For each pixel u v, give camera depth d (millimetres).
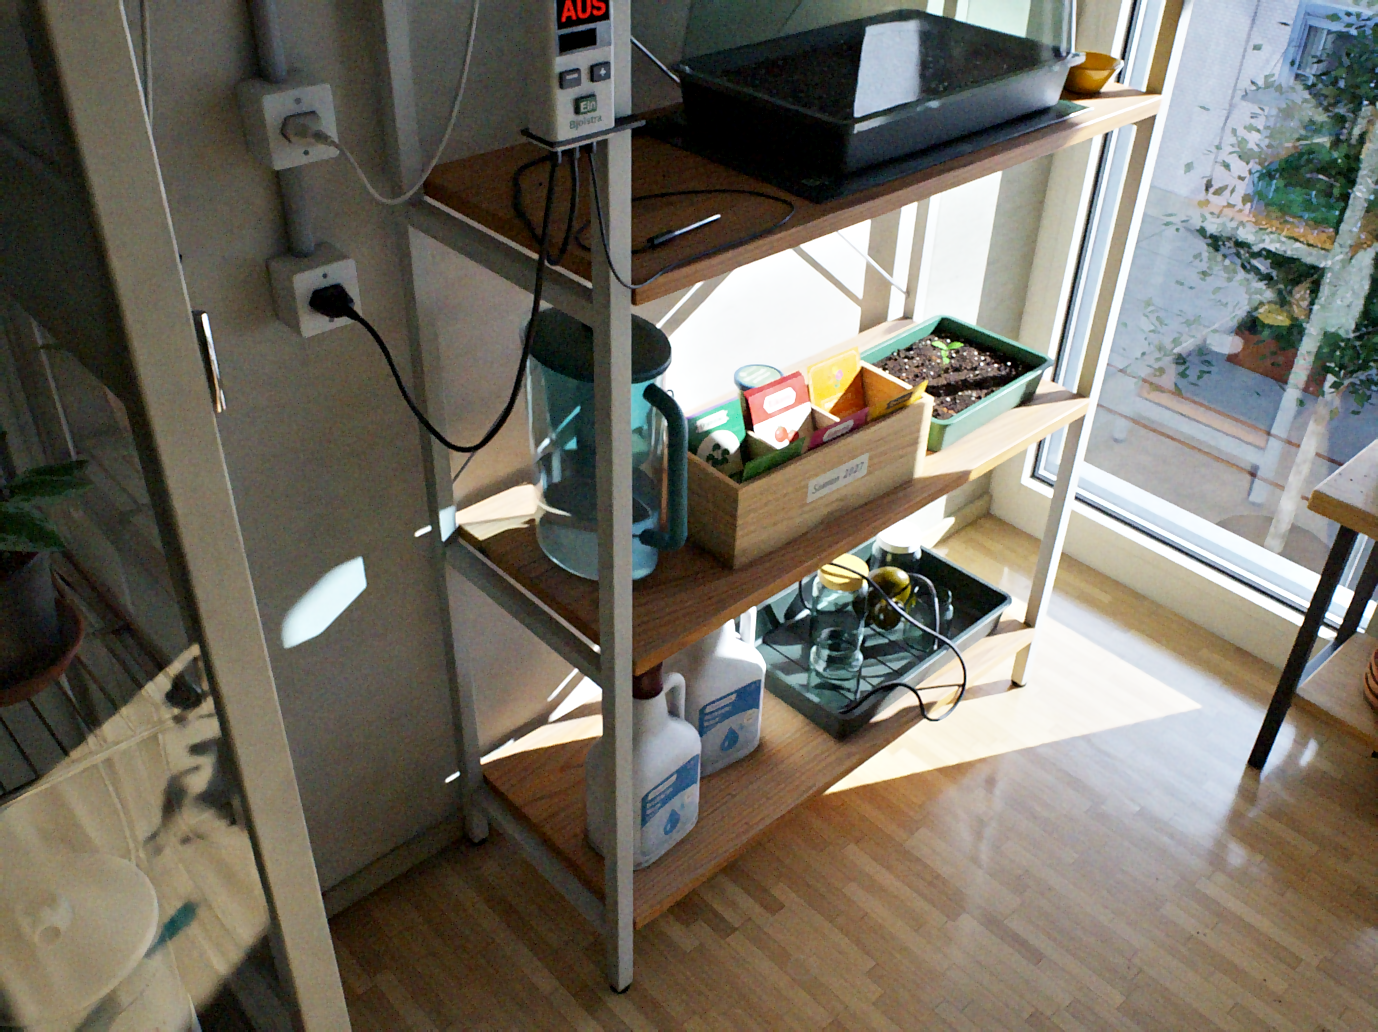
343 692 1392
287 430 1191
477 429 1354
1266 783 1751
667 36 1293
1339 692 1692
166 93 979
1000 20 1663
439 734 1532
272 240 1095
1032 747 1796
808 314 1662
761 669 1539
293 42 1030
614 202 910
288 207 1075
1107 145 1865
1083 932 1543
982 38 1373
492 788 1564
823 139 1126
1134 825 1684
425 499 1348
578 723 1643
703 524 1305
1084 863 1630
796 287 1620
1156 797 1725
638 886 1435
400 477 1311
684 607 1244
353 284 1116
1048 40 1758
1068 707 1864
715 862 1466
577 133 843
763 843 1643
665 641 1202
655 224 1053
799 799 1547
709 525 1297
